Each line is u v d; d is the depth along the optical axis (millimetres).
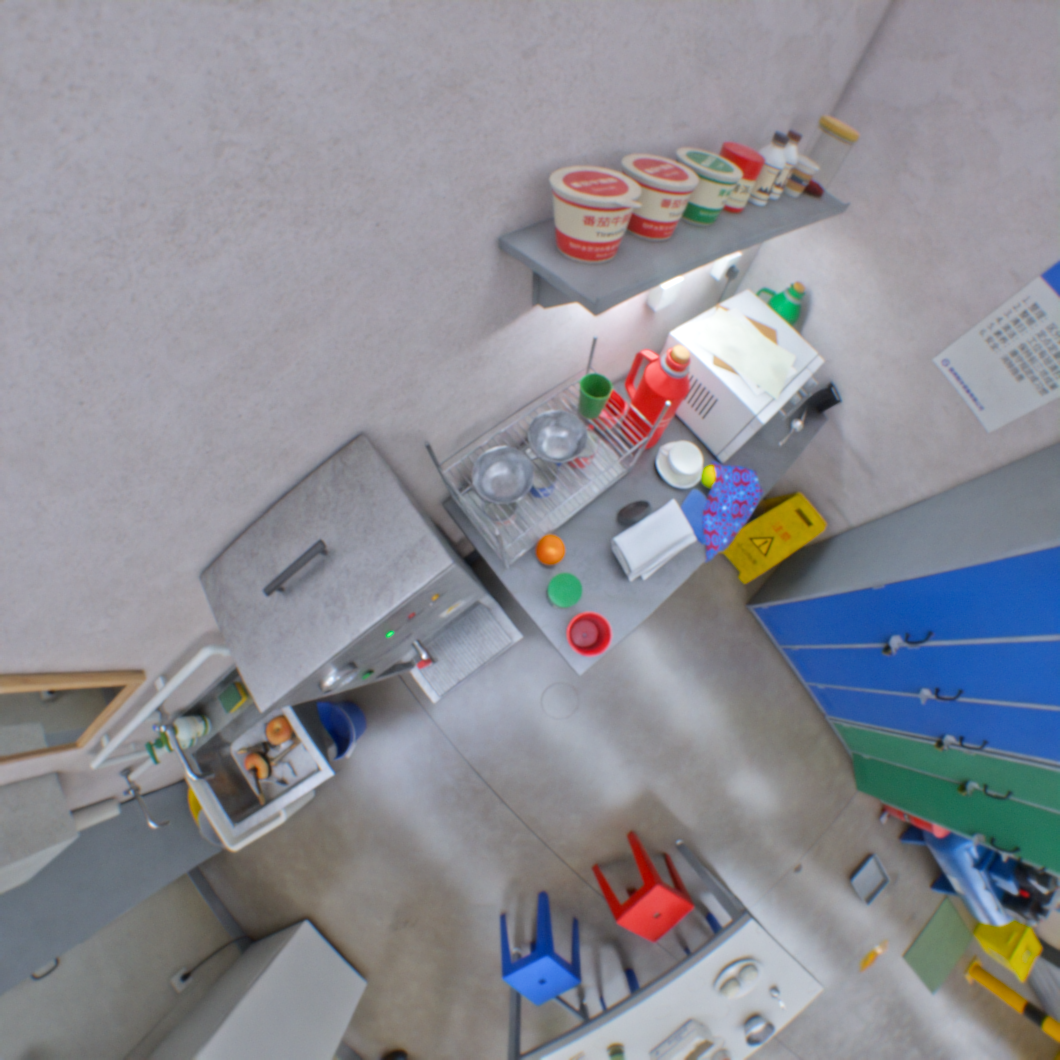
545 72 239
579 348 867
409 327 490
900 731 1058
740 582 1851
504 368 743
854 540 1259
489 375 730
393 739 1631
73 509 263
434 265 422
